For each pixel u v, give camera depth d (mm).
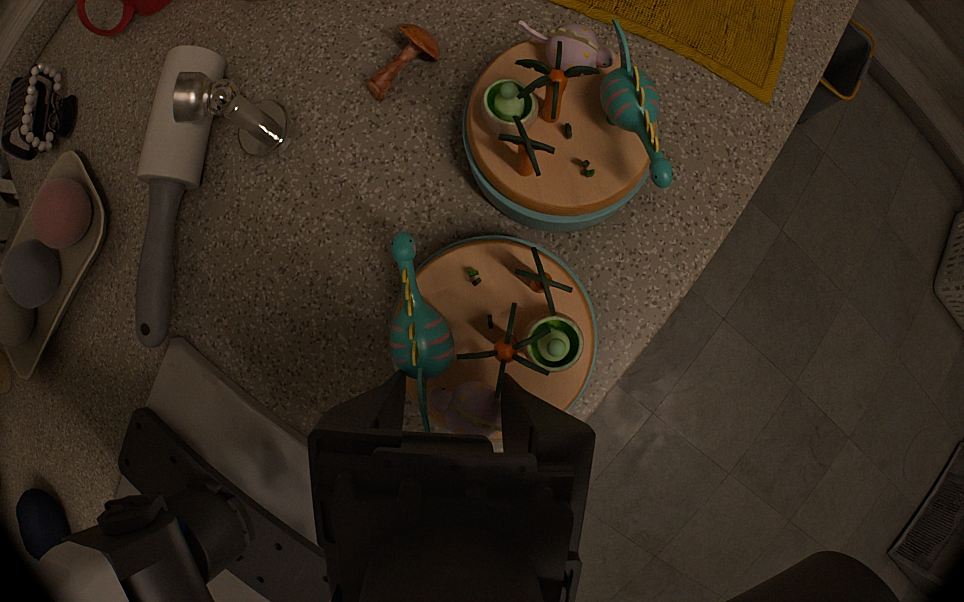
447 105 330
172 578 169
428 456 140
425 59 335
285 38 343
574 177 264
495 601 101
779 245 1193
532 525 137
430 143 328
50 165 347
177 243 330
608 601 1109
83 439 317
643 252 314
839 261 1178
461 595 101
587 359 254
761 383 1157
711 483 1135
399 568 115
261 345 319
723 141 320
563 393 253
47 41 365
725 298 1186
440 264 263
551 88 222
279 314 321
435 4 340
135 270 330
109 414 318
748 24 327
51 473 315
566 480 143
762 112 321
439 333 226
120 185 339
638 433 1161
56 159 348
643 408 1168
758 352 1166
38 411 322
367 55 338
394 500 136
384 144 329
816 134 1219
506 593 107
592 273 314
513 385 215
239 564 277
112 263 332
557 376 254
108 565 140
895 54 1080
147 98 346
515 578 116
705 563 1107
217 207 331
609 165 264
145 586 155
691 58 326
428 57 335
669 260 313
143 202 335
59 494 312
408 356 223
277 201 329
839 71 1122
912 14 907
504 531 137
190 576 182
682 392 1167
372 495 137
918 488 1075
